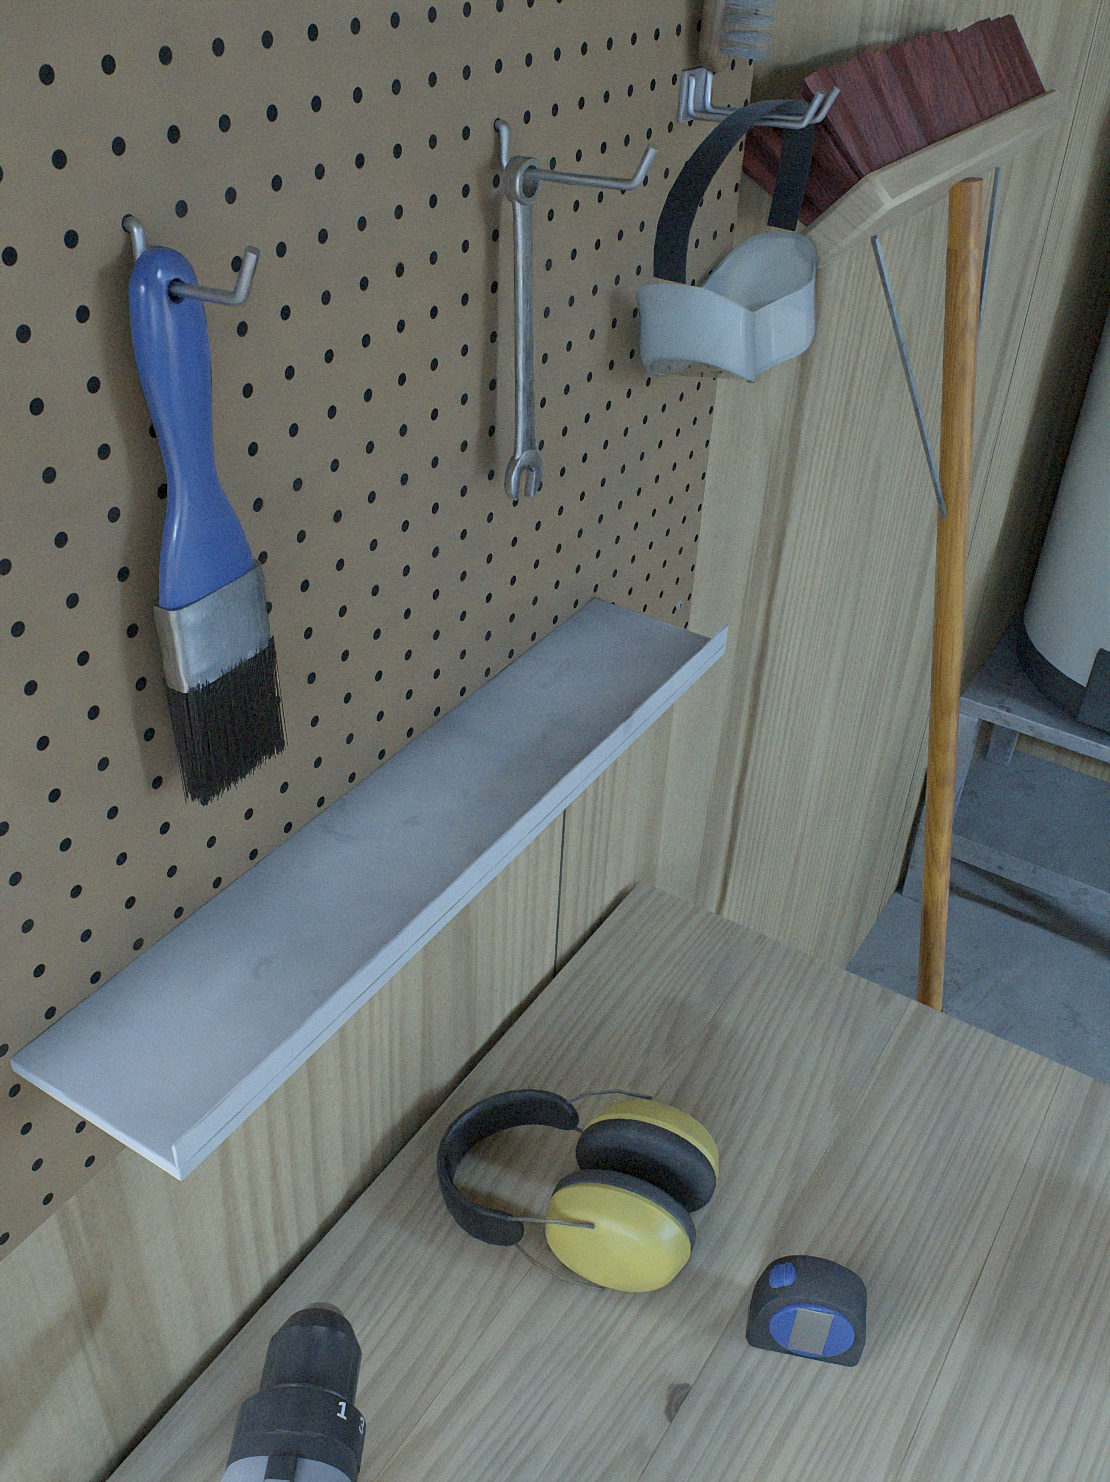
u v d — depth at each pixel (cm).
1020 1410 82.3
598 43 66.6
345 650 66.1
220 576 52.4
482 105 60.3
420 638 71.8
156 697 55.4
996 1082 103.9
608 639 84.5
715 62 74.1
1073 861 267.4
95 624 51.0
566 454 78.7
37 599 48.1
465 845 67.6
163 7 43.8
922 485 165.7
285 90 49.8
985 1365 84.7
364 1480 77.2
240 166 49.2
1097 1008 234.5
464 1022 100.8
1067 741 223.3
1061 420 238.3
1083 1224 93.6
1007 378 187.2
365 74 53.2
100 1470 77.4
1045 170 165.4
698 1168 88.2
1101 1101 102.8
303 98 50.7
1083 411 214.7
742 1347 85.1
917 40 95.5
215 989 58.9
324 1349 61.9
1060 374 222.0
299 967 60.2
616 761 109.0
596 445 81.6
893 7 104.5
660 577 97.4
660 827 124.3
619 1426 80.6
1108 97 182.6
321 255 54.7
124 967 59.7
